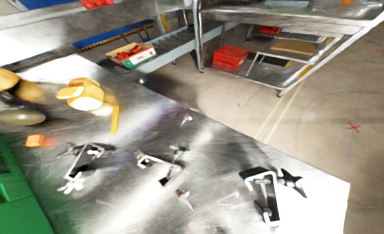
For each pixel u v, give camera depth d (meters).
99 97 0.309
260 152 0.213
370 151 0.865
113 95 0.336
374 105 1.107
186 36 1.347
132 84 0.362
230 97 1.299
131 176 0.202
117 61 0.916
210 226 0.158
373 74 1.369
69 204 0.183
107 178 0.203
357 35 0.592
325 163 0.837
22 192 0.188
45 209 0.181
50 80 0.395
